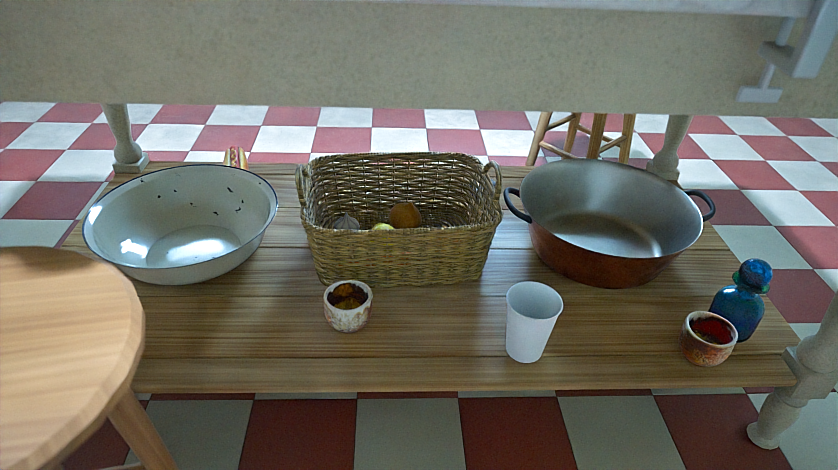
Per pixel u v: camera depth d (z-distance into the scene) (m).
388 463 1.003
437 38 0.589
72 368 0.462
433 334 0.986
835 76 0.633
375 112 2.180
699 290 1.110
